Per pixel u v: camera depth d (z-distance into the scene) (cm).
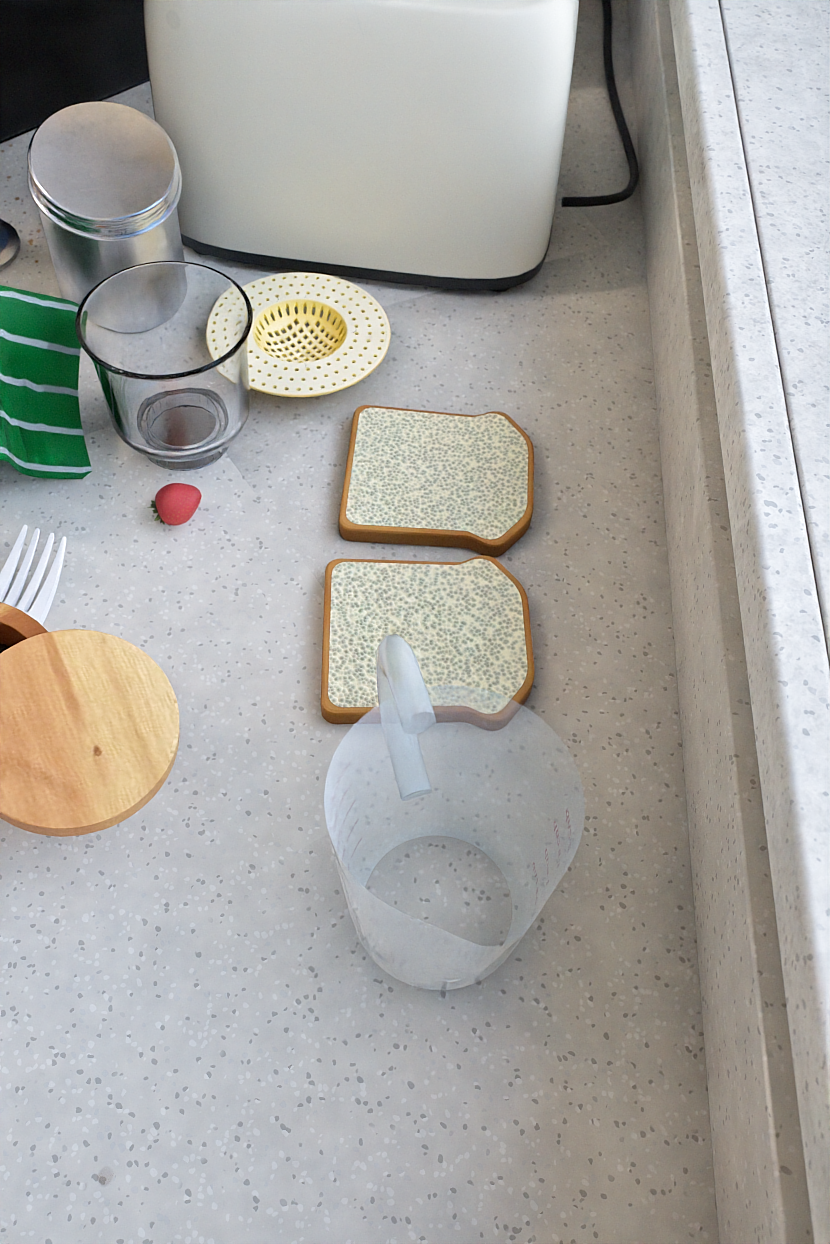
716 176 60.4
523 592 61.7
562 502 67.3
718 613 53.2
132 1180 45.7
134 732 51.0
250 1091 47.8
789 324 53.8
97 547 64.0
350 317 72.5
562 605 62.9
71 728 50.5
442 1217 45.3
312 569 63.7
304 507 66.2
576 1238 45.1
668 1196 46.1
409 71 65.0
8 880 52.6
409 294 77.5
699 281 67.0
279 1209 45.3
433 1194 45.8
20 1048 48.4
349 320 72.3
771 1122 40.4
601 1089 48.4
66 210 64.9
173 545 64.3
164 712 51.7
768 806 41.7
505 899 53.0
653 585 64.0
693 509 59.6
